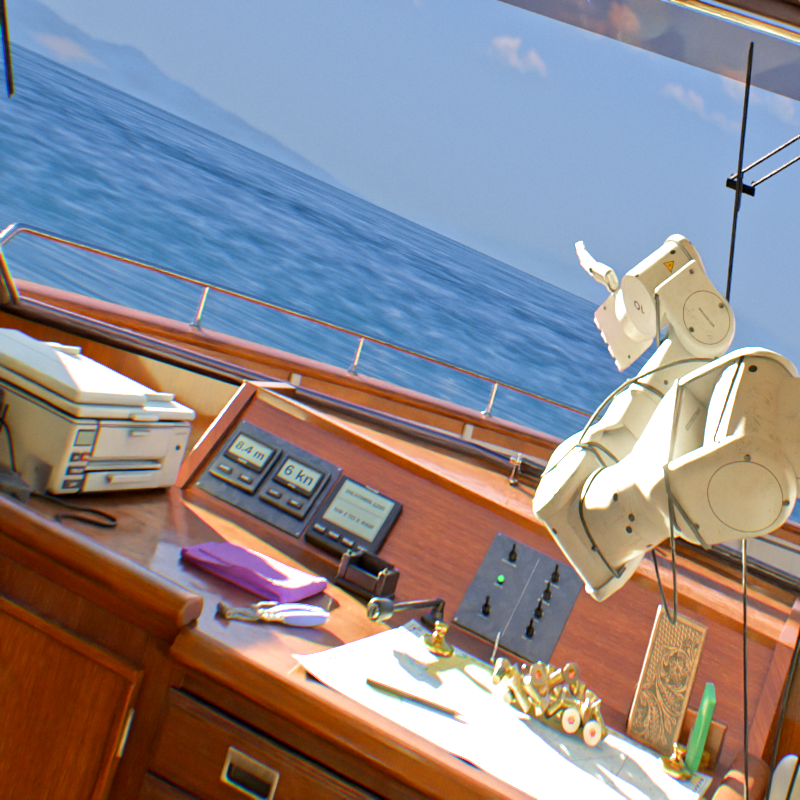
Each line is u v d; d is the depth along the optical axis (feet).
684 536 4.999
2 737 6.708
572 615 8.915
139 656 6.705
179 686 6.655
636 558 5.421
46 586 6.823
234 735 6.515
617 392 5.790
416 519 9.240
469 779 6.349
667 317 6.018
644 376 5.848
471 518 9.313
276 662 6.707
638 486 5.034
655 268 6.137
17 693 6.717
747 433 4.782
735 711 8.619
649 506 5.018
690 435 5.048
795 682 9.876
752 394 4.907
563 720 7.538
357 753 6.389
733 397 4.919
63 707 6.669
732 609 9.261
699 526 4.923
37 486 7.660
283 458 9.407
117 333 10.152
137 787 6.642
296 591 7.748
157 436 8.515
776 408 4.895
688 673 8.007
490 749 6.802
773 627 9.219
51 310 10.082
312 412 9.692
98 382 8.144
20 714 6.704
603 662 8.715
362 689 6.862
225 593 7.385
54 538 6.772
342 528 9.043
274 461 9.350
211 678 6.557
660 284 6.103
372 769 6.422
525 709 7.519
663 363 5.936
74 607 6.787
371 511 9.164
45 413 7.705
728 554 9.932
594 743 7.495
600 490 5.210
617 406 5.820
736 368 5.002
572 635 8.814
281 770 6.453
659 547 10.093
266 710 6.536
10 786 6.676
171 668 6.671
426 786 6.321
